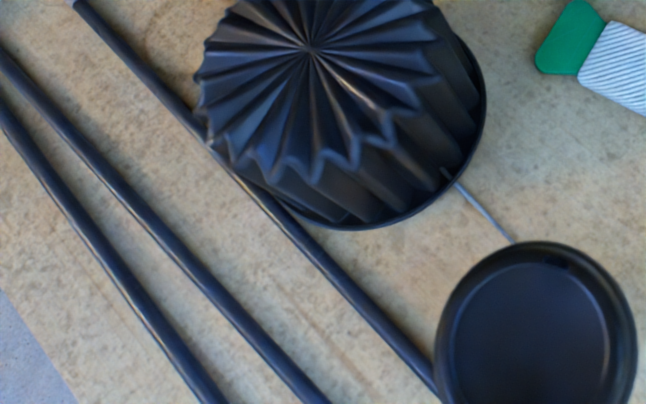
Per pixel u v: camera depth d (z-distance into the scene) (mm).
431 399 272
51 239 320
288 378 272
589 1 346
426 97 266
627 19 339
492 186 308
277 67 257
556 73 322
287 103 251
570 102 322
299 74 255
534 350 177
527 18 345
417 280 293
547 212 300
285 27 265
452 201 307
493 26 345
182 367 279
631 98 308
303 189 262
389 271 296
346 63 256
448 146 289
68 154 339
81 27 373
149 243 314
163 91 339
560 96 324
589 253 290
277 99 251
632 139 311
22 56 369
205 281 294
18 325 780
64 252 316
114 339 296
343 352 283
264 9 270
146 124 342
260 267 303
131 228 318
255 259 305
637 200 298
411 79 252
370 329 286
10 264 316
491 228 300
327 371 281
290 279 299
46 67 364
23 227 324
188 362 280
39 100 345
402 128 259
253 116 249
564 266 226
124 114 346
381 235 304
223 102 251
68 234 320
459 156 306
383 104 247
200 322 295
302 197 265
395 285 293
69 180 332
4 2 387
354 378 278
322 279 298
